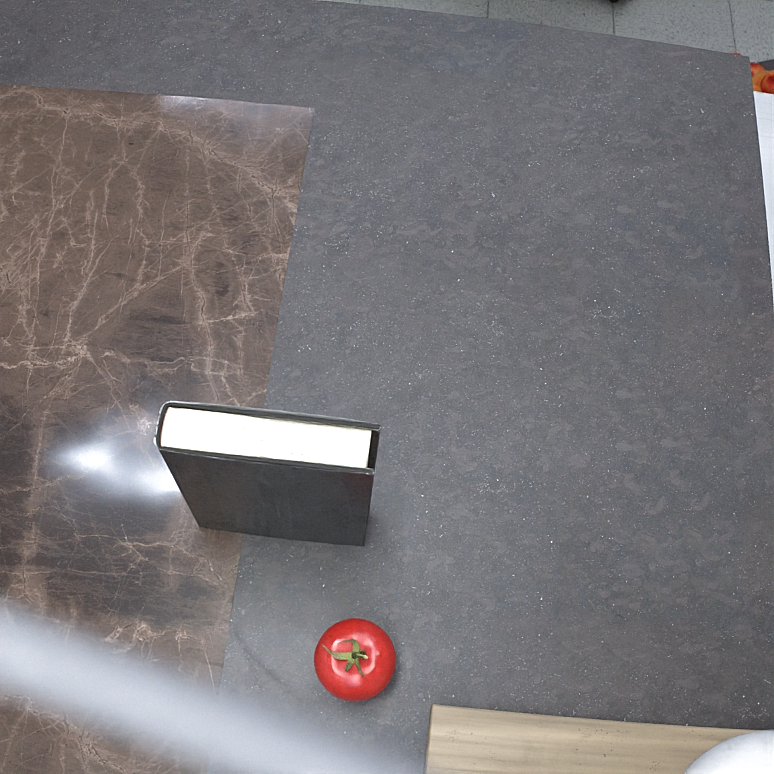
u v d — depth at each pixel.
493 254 0.968
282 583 0.837
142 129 1.016
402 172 1.003
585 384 0.916
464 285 0.953
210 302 0.938
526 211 0.989
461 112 1.036
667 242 0.980
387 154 1.011
